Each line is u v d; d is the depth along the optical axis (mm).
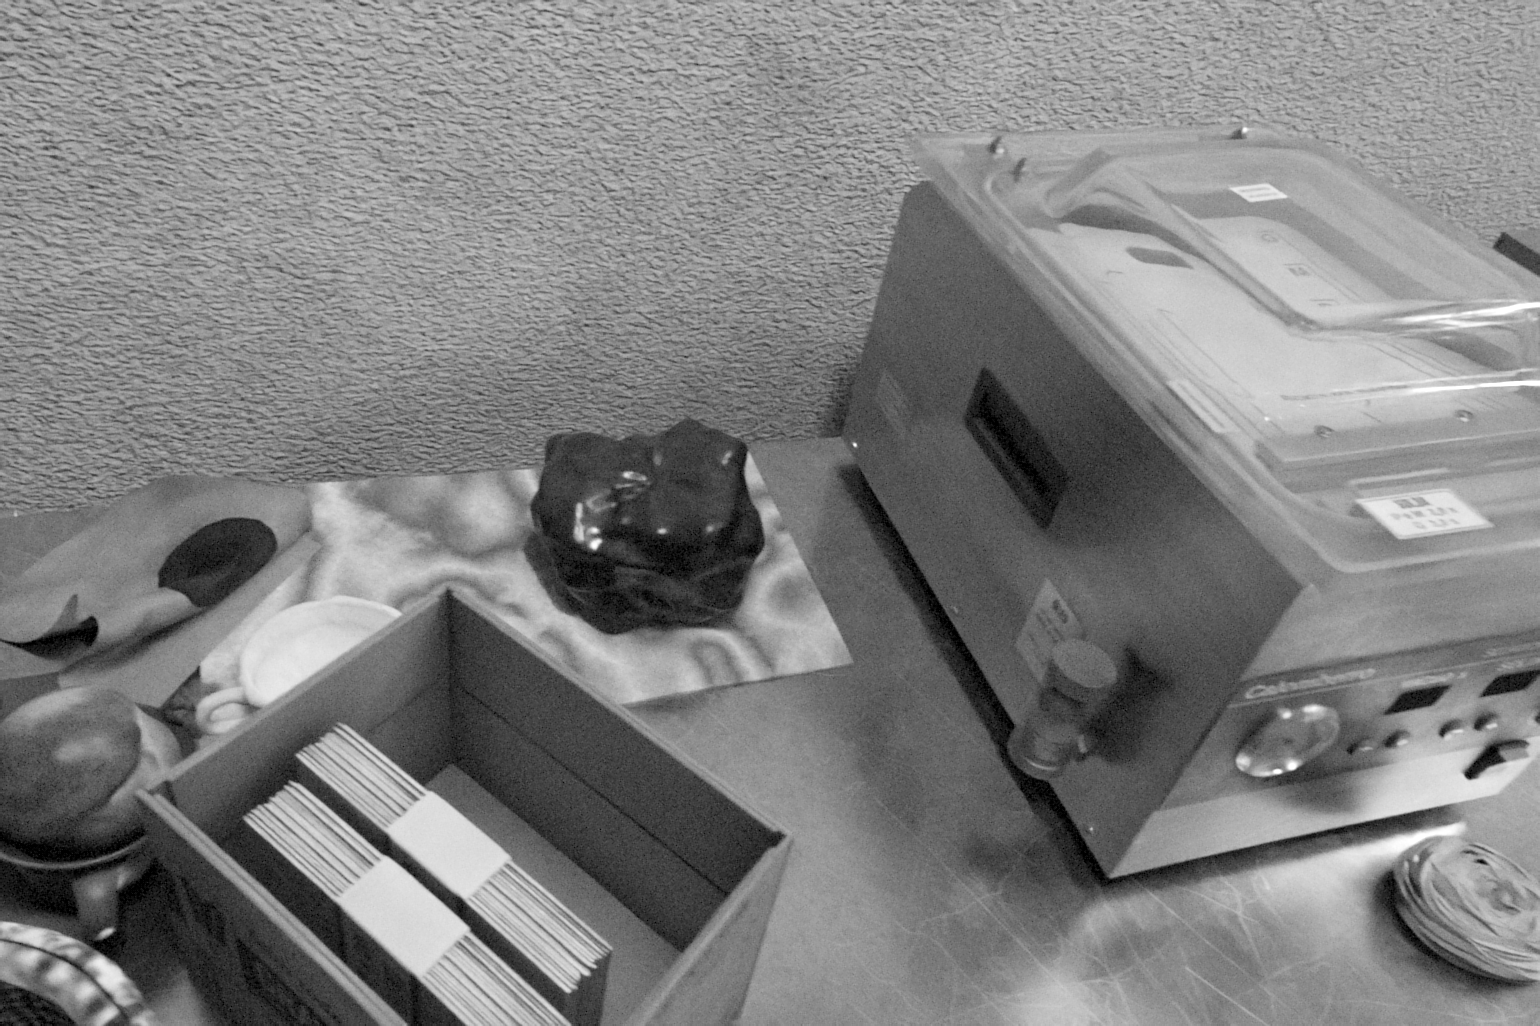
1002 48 1045
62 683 795
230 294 966
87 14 807
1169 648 703
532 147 961
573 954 558
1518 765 876
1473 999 795
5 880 706
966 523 912
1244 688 659
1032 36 1048
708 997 603
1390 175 1319
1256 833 817
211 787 595
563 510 870
